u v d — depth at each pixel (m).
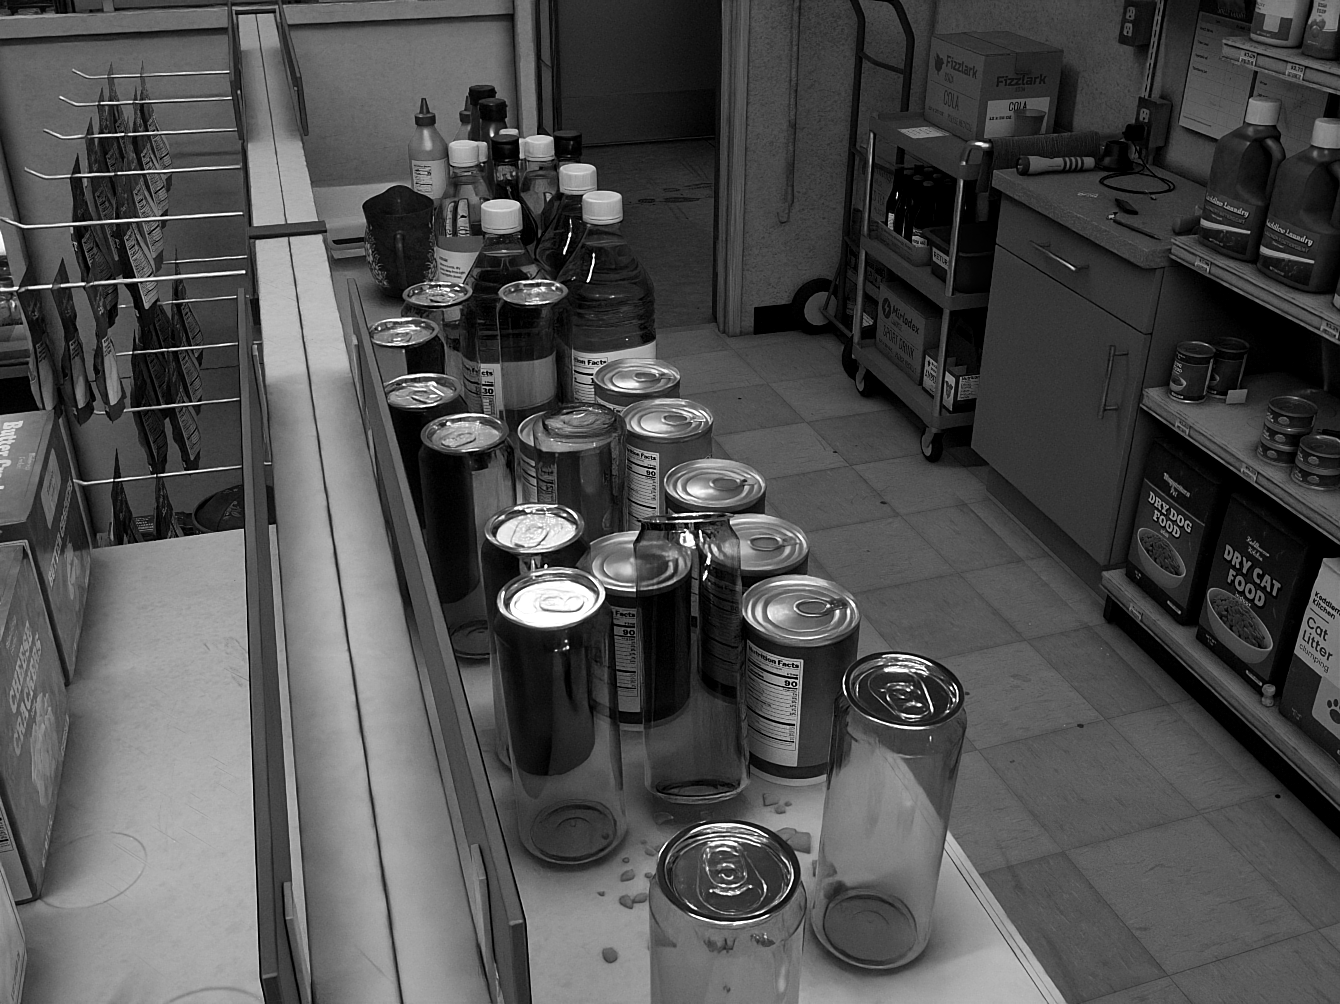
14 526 0.966
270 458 0.823
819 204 4.518
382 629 0.616
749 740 0.852
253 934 0.819
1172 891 2.360
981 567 3.316
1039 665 2.955
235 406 2.535
